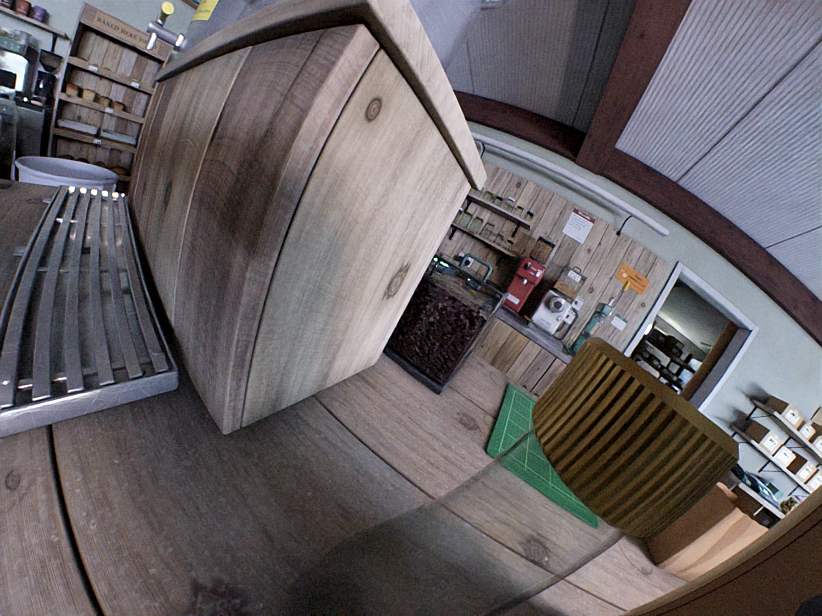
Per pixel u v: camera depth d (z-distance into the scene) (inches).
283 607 3.27
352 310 9.31
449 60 8.62
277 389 7.81
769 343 42.38
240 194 4.71
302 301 6.67
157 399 5.85
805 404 33.61
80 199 10.40
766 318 42.88
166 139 8.50
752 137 25.78
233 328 5.14
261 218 4.35
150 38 7.19
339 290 7.90
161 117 9.78
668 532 8.02
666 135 44.07
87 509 2.43
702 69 24.43
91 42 31.47
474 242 87.74
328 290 7.42
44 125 29.61
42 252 5.12
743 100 22.26
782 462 32.63
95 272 6.65
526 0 35.69
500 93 71.50
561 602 5.17
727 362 51.45
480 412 15.87
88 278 6.89
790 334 37.93
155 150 9.78
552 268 77.07
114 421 4.34
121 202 12.41
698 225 51.63
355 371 13.07
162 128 9.26
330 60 3.40
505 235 82.83
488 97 76.53
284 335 6.76
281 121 4.01
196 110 6.37
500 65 59.88
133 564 2.31
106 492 2.98
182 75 8.16
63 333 4.61
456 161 9.11
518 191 79.11
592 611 4.86
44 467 2.25
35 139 28.25
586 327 66.20
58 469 2.51
